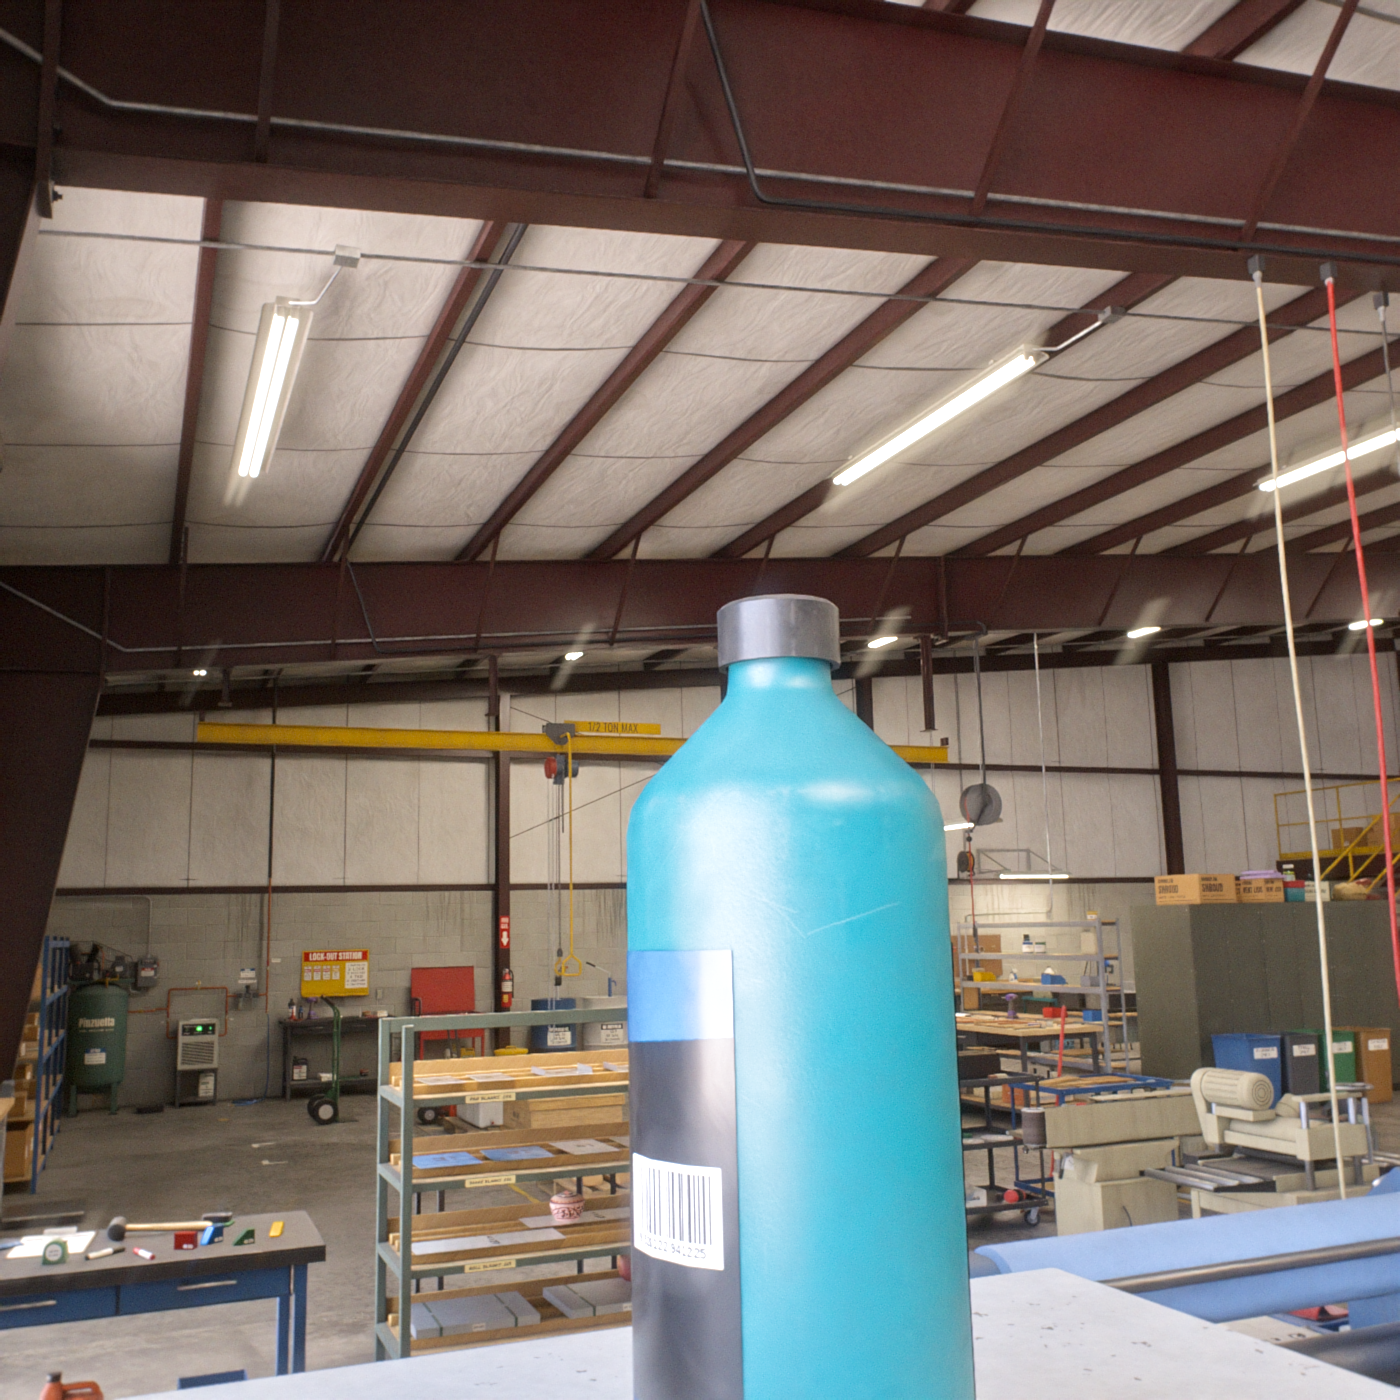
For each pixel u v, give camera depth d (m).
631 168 4.334
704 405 8.950
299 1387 0.486
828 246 4.691
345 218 6.091
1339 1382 0.465
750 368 8.435
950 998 0.347
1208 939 13.739
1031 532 13.072
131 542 10.674
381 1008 16.872
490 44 4.214
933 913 0.343
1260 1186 5.645
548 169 4.223
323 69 3.994
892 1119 0.322
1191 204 5.251
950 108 4.874
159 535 10.635
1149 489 12.585
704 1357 0.315
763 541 12.260
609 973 17.502
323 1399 0.473
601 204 4.214
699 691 19.358
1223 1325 3.355
